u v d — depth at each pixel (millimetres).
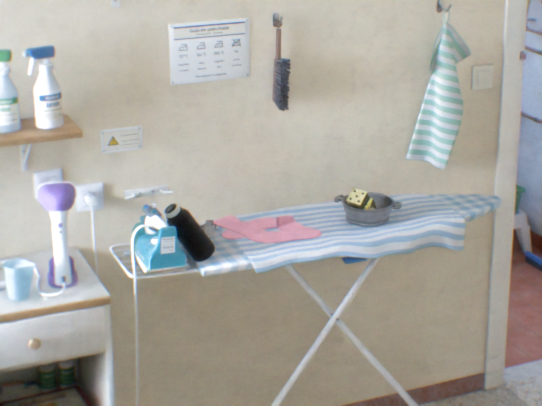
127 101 3561
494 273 4342
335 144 3913
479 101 4108
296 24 3725
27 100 3431
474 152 4162
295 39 3739
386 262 4139
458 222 3749
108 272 3698
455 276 4287
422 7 3902
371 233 3646
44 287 3322
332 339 4136
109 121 3556
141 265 3354
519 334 4935
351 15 3799
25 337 3193
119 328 3771
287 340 4057
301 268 3997
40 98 3313
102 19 3455
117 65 3515
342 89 3864
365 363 4228
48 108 3324
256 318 3979
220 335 3938
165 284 3795
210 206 3783
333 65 3824
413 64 3951
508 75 4111
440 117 3975
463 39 4006
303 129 3845
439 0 3918
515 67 4114
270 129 3794
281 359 4070
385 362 4265
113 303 3737
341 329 3874
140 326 3801
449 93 3951
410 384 4344
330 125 3884
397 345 4266
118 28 3484
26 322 3181
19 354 3200
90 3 3427
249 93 3726
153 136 3630
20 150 3461
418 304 4252
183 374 3921
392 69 3922
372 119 3945
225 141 3739
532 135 5762
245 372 4023
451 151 4009
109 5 3452
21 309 3186
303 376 4130
